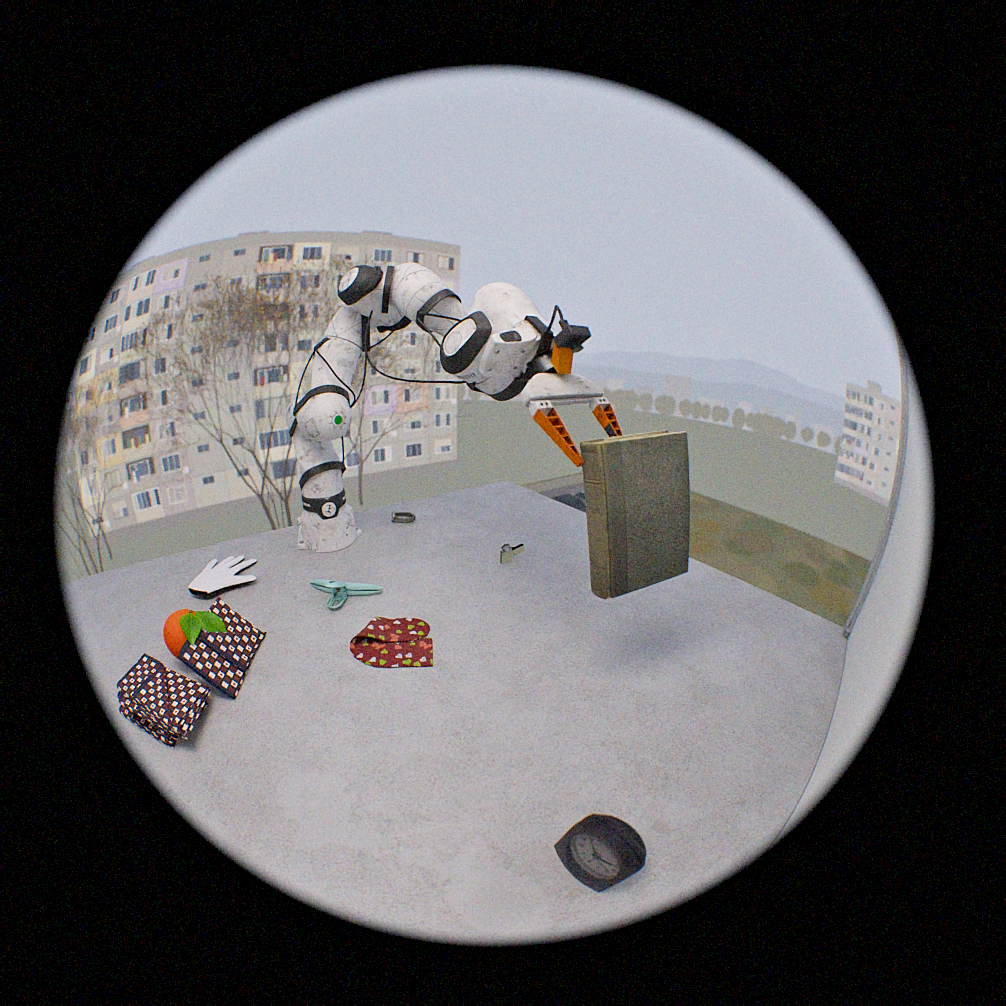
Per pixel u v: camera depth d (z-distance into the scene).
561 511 1.167
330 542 0.861
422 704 0.459
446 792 0.328
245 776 0.283
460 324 0.521
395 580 0.764
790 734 0.327
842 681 0.369
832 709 0.331
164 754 0.243
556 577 0.796
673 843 0.232
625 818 0.282
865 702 0.205
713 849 0.201
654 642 0.581
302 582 0.725
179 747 0.273
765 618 0.606
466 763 0.370
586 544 0.949
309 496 0.821
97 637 0.367
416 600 0.700
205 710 0.358
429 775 0.349
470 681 0.508
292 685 0.455
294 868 0.179
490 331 0.502
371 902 0.165
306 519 0.843
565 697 0.477
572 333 0.407
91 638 0.350
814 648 0.486
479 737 0.410
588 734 0.411
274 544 0.879
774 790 0.247
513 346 0.451
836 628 0.520
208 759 0.281
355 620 0.626
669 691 0.469
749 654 0.516
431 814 0.297
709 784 0.300
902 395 0.308
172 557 0.746
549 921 0.155
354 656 0.534
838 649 0.459
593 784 0.335
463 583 0.766
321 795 0.295
